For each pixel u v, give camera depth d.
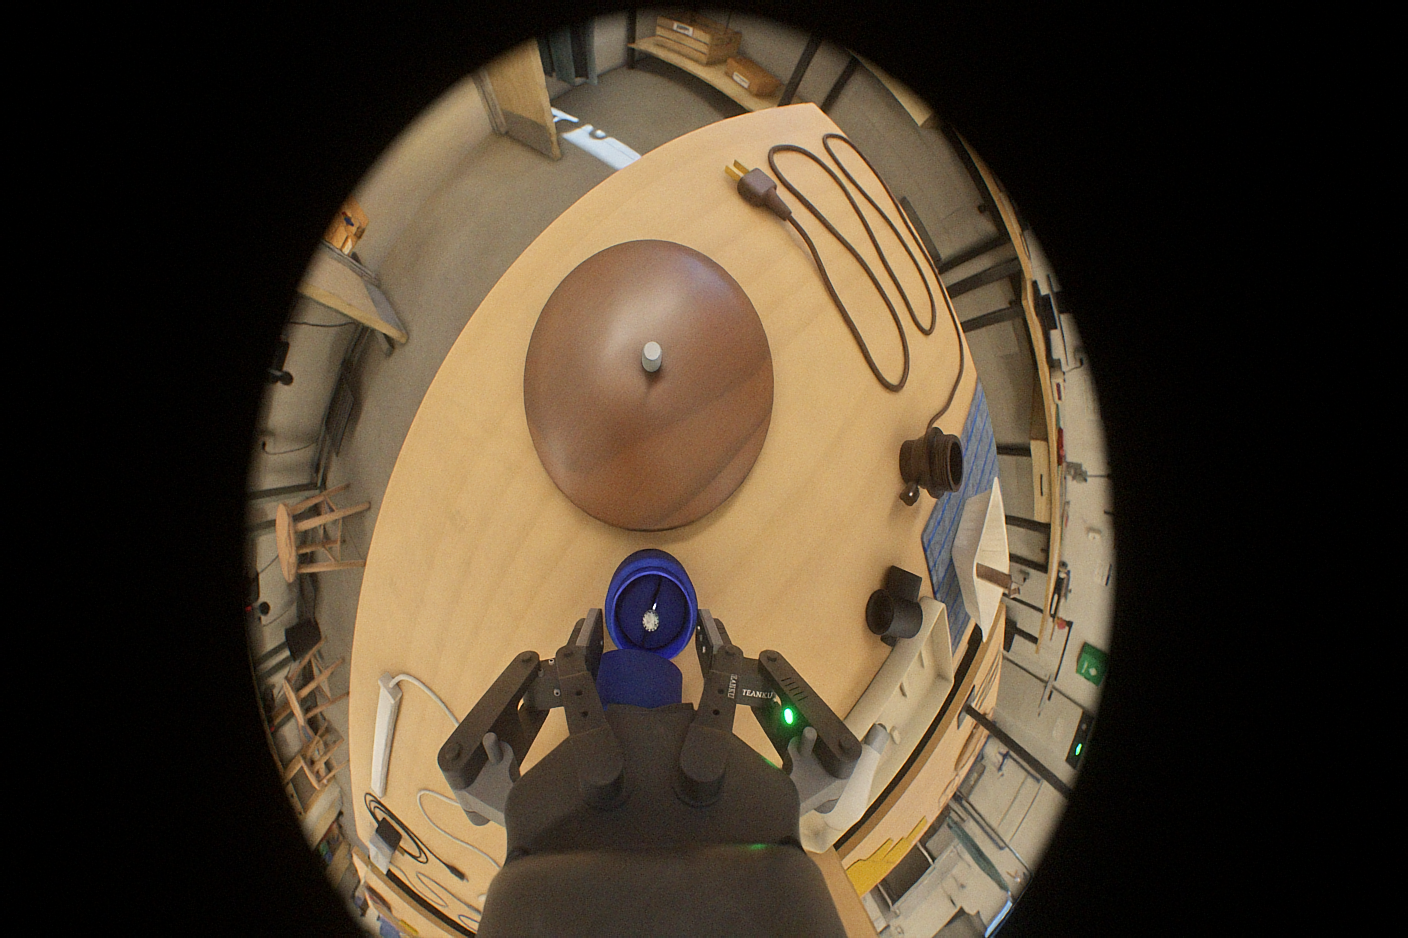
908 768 0.355
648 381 0.123
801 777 0.065
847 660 0.202
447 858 0.195
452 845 0.190
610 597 0.141
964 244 0.474
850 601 0.191
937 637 0.215
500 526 0.144
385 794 0.163
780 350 0.150
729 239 0.130
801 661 0.193
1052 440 0.343
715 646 0.120
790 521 0.171
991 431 0.193
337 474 0.672
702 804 0.054
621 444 0.127
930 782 0.344
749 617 0.178
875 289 0.147
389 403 0.711
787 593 0.180
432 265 0.615
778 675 0.098
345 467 0.685
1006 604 1.447
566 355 0.115
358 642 0.132
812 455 0.165
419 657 0.147
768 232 0.131
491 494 0.140
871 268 0.143
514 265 0.113
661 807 0.053
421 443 0.124
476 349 0.121
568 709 0.071
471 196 0.563
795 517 0.171
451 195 0.520
